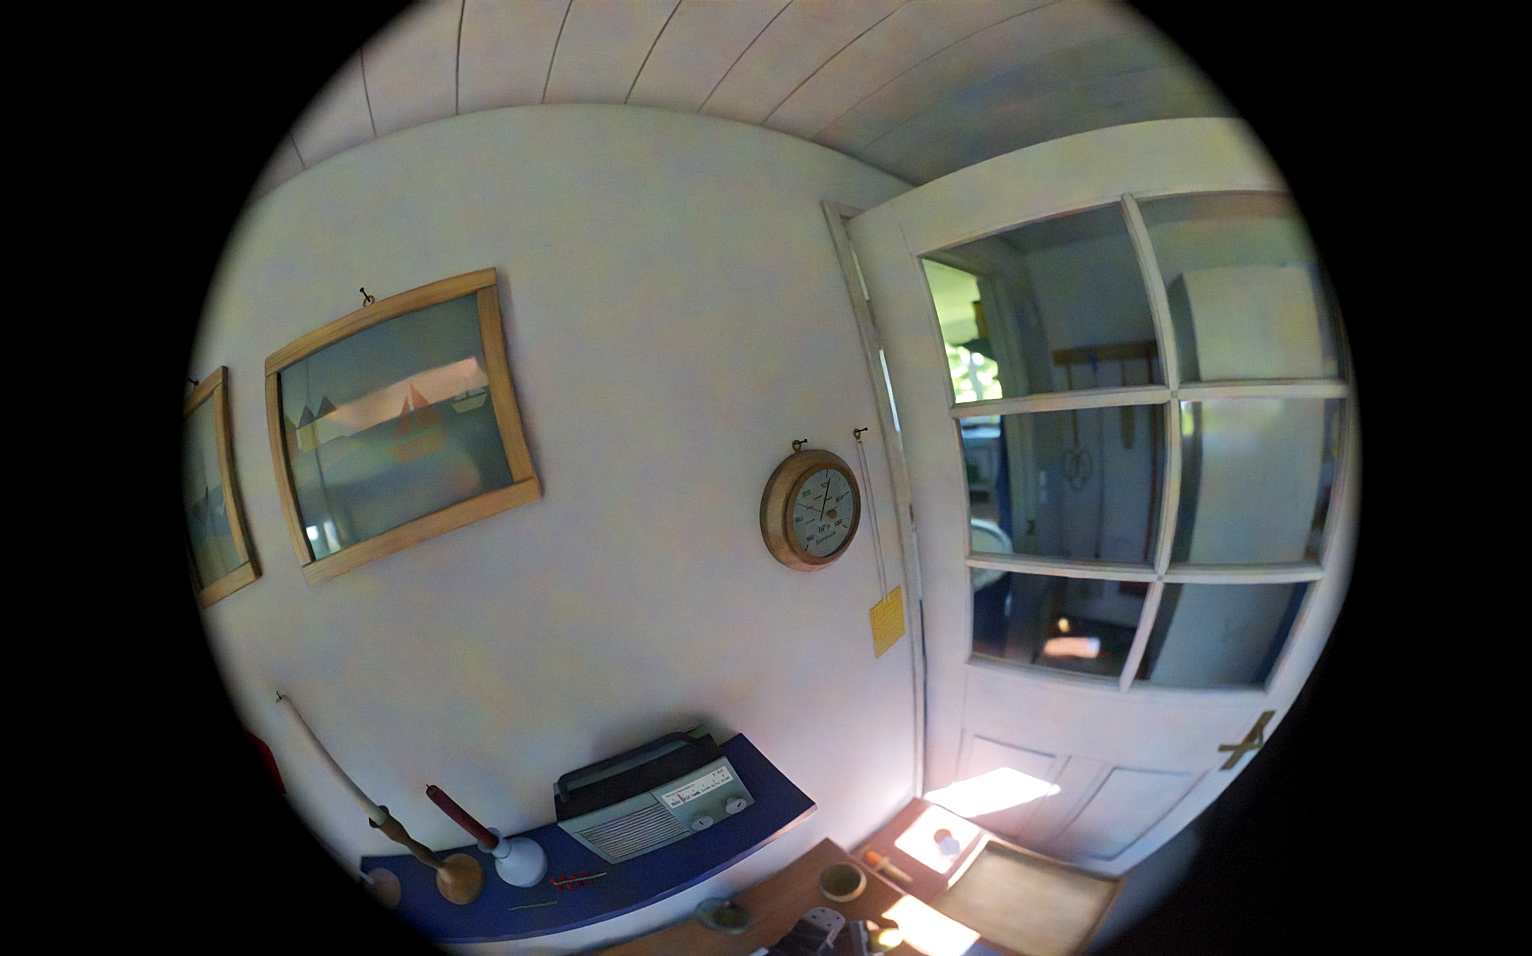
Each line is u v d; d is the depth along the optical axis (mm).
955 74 286
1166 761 237
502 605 275
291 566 123
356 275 161
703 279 396
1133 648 342
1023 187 307
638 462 361
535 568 298
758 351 442
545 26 118
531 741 271
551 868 184
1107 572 373
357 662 163
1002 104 339
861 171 577
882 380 564
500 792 232
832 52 265
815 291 497
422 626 221
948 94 342
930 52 246
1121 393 314
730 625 424
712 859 228
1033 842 491
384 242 174
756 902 370
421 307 211
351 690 148
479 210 235
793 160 474
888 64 285
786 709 478
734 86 323
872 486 569
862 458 554
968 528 559
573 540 321
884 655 612
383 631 192
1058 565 441
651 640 365
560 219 291
